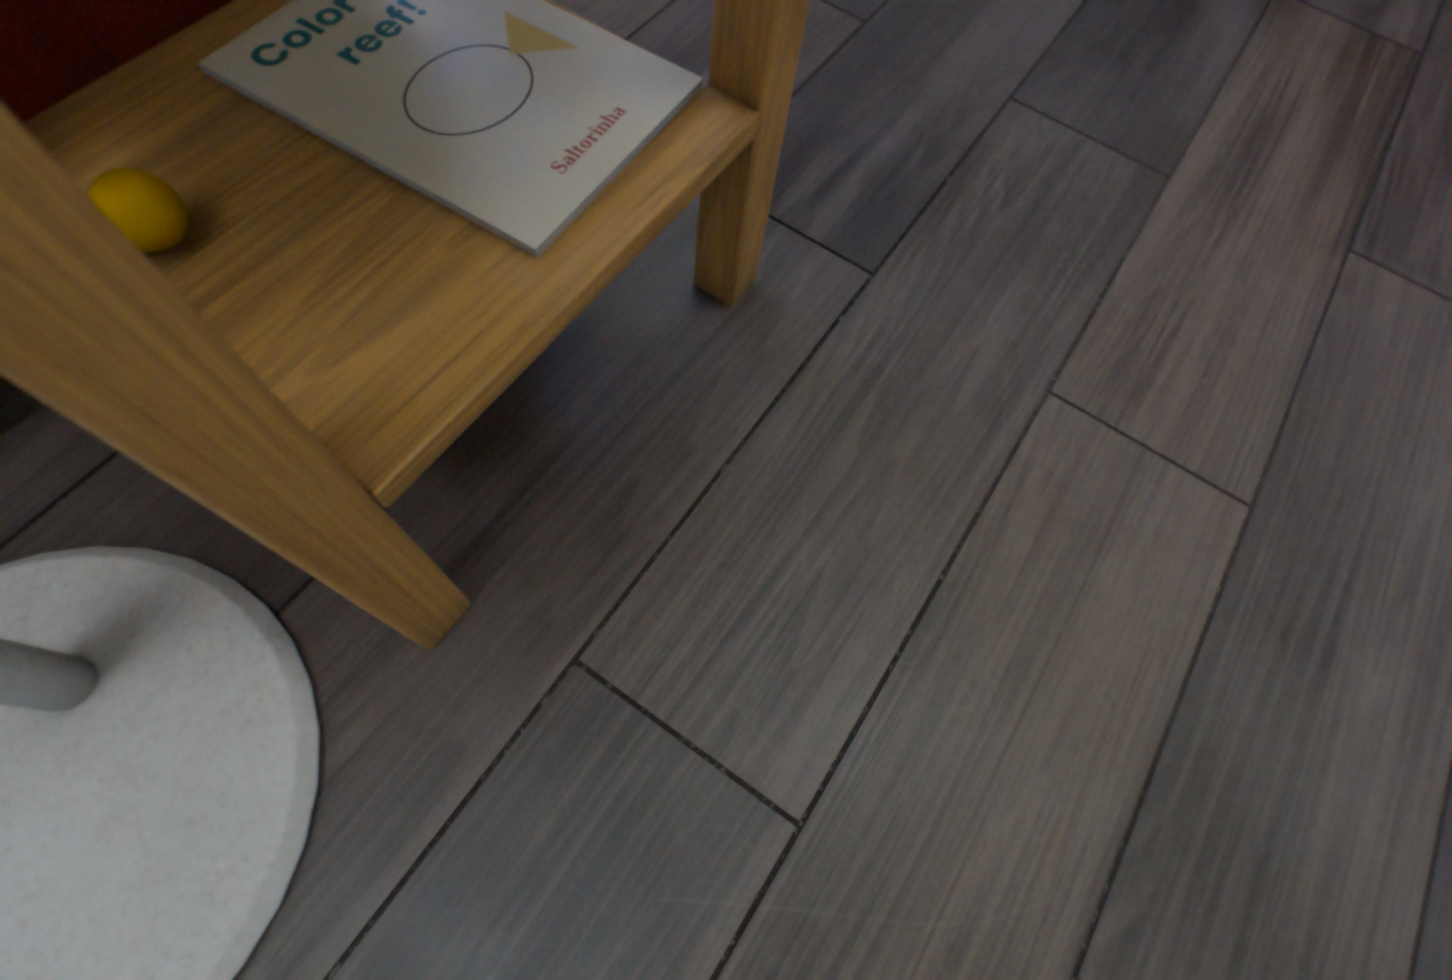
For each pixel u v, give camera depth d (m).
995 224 0.548
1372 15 0.703
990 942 0.350
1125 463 0.469
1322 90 0.648
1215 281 0.542
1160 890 0.366
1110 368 0.500
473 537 0.414
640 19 0.614
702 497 0.438
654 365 0.472
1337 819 0.387
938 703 0.396
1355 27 0.693
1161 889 0.366
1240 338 0.521
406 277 0.296
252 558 0.399
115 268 0.139
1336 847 0.381
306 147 0.321
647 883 0.349
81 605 0.370
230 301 0.285
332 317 0.285
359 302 0.289
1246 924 0.363
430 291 0.294
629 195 0.324
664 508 0.431
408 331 0.285
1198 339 0.517
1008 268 0.531
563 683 0.385
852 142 0.573
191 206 0.302
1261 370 0.510
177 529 0.402
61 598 0.370
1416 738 0.409
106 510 0.404
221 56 0.333
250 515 0.209
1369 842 0.384
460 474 0.429
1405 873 0.379
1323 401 0.503
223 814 0.336
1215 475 0.471
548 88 0.341
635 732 0.377
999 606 0.422
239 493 0.200
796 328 0.493
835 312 0.501
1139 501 0.458
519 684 0.383
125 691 0.354
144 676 0.358
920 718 0.392
